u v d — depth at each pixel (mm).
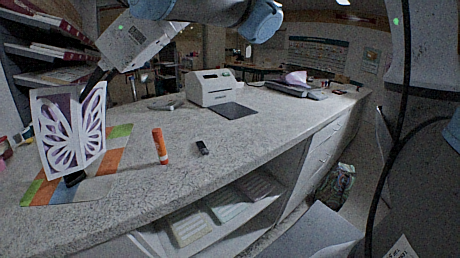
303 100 822
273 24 165
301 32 3792
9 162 232
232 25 157
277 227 1088
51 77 539
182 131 460
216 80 622
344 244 108
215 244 884
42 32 573
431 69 51
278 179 856
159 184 277
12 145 341
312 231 179
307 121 561
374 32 2247
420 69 60
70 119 178
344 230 172
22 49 311
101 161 315
